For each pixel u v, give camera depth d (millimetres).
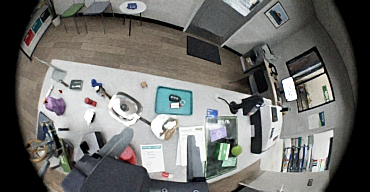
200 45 2144
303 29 1142
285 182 791
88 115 318
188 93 595
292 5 837
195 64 1910
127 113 342
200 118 581
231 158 579
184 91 586
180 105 540
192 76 1795
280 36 1713
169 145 464
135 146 397
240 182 1447
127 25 1562
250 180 1414
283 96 1808
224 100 701
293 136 1321
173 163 438
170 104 520
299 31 1272
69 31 948
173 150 463
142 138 424
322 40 693
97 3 925
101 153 71
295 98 1416
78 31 1018
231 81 2209
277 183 902
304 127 1128
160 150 437
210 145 552
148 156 404
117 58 1332
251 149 670
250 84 1739
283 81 1733
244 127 714
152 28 1774
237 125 687
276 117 625
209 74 1979
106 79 427
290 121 1509
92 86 370
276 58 2051
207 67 2017
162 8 1513
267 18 1401
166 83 562
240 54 2695
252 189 1203
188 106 570
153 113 485
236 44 2340
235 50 2565
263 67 2281
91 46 1163
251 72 2596
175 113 527
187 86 611
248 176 1631
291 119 1496
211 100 653
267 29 1665
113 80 443
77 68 355
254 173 1684
